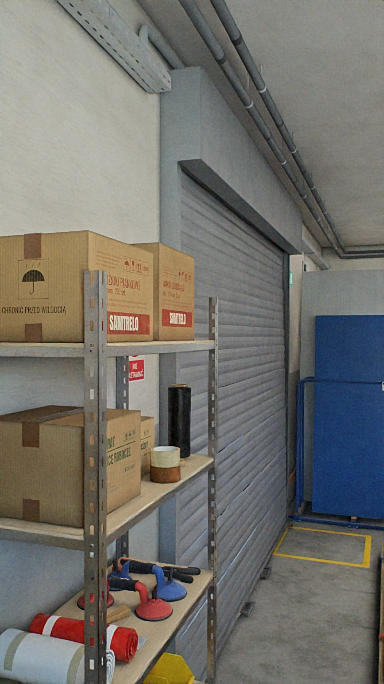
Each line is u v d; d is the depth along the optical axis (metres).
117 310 1.401
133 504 1.473
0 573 1.523
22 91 1.591
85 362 1.221
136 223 2.320
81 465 1.285
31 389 1.647
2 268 1.350
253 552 4.135
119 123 2.164
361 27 2.490
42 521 1.324
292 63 2.822
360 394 5.544
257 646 3.321
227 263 3.575
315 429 5.670
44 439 1.317
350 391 5.577
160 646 1.574
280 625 3.562
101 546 1.230
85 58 1.918
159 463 1.682
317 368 5.695
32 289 1.321
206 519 3.094
